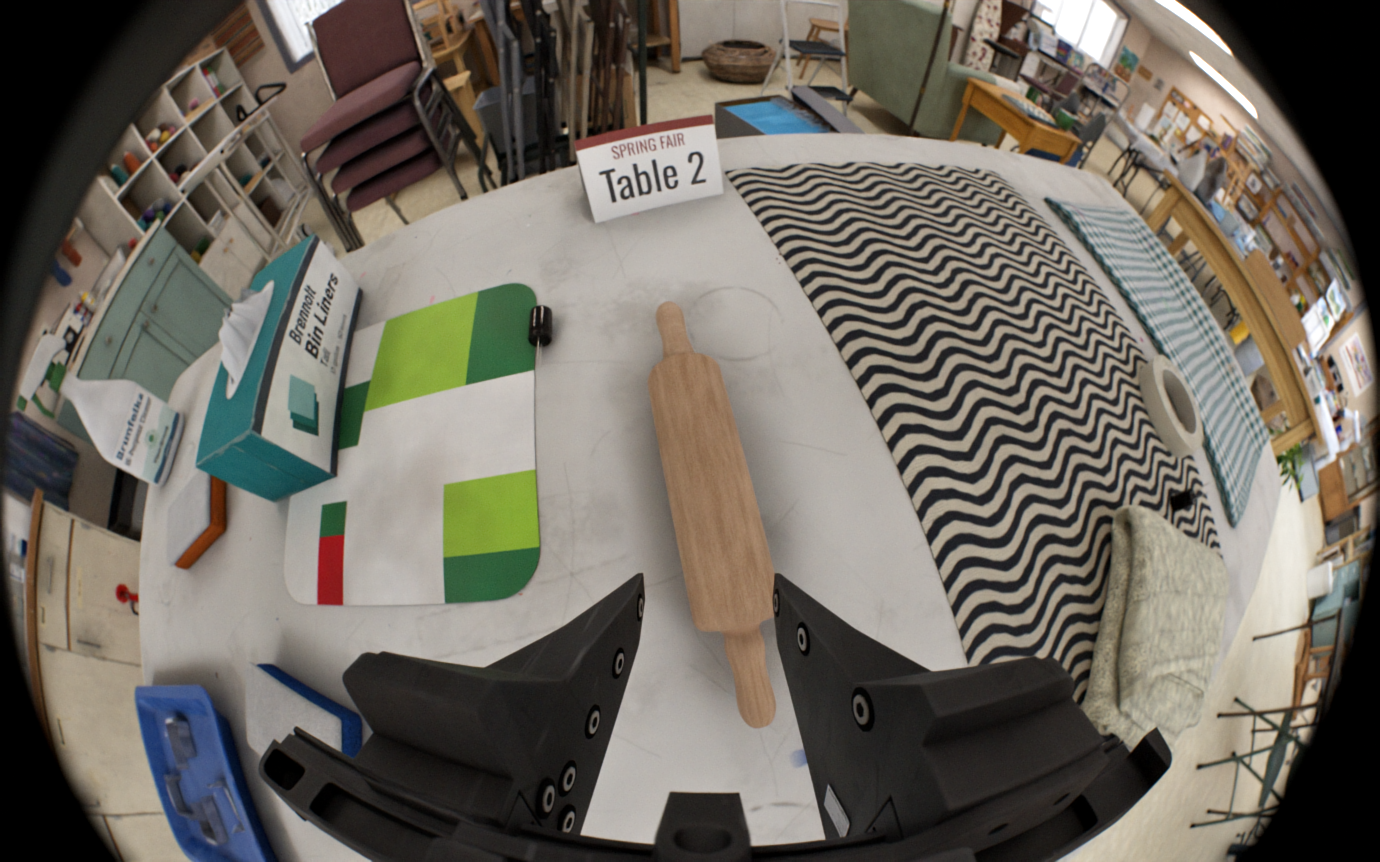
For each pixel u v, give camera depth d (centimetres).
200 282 98.1
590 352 26.2
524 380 25.5
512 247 31.3
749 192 32.8
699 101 187.4
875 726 5.1
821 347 25.8
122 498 55.8
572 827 5.9
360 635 19.1
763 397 24.4
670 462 19.5
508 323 27.6
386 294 30.5
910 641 18.4
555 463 23.3
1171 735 10.0
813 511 21.6
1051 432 22.6
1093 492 20.5
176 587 19.2
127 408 17.2
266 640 18.4
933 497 21.4
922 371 24.8
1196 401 21.7
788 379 24.9
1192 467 20.0
